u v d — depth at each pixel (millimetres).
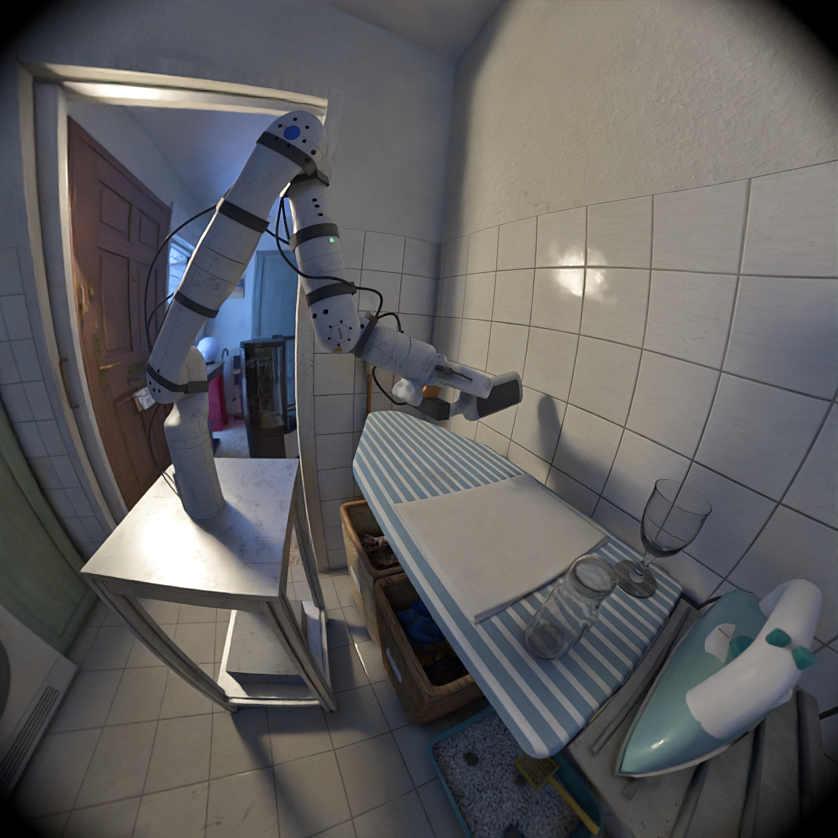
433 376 520
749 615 134
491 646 229
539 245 548
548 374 598
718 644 121
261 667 552
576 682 173
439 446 711
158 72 297
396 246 887
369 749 499
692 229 240
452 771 425
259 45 371
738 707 68
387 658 680
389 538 407
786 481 172
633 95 227
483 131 597
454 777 409
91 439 628
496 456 680
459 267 859
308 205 322
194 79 349
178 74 323
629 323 393
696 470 297
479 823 298
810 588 92
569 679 178
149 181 895
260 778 359
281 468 669
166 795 253
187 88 369
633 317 383
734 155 155
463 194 770
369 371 983
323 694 514
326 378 965
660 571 296
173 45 280
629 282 373
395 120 663
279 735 487
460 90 626
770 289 170
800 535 151
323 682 522
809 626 71
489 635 243
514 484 543
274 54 402
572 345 526
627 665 177
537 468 650
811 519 143
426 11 394
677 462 330
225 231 264
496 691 179
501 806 330
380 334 438
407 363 465
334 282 366
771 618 92
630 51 194
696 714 85
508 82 443
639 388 395
